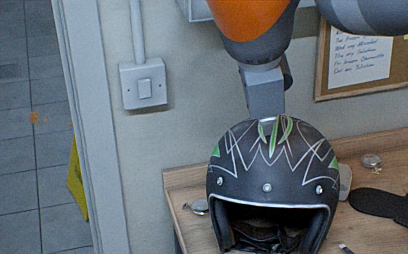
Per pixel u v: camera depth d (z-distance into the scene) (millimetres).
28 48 4212
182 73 1349
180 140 1437
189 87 1370
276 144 1147
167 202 1457
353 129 1539
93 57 1265
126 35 1274
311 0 1185
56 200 2956
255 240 1285
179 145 1444
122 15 1250
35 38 4329
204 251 1313
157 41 1296
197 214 1400
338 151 1541
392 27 674
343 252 1299
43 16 4614
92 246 2706
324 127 1515
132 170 1450
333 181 1188
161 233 1570
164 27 1284
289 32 897
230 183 1154
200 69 1354
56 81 3850
